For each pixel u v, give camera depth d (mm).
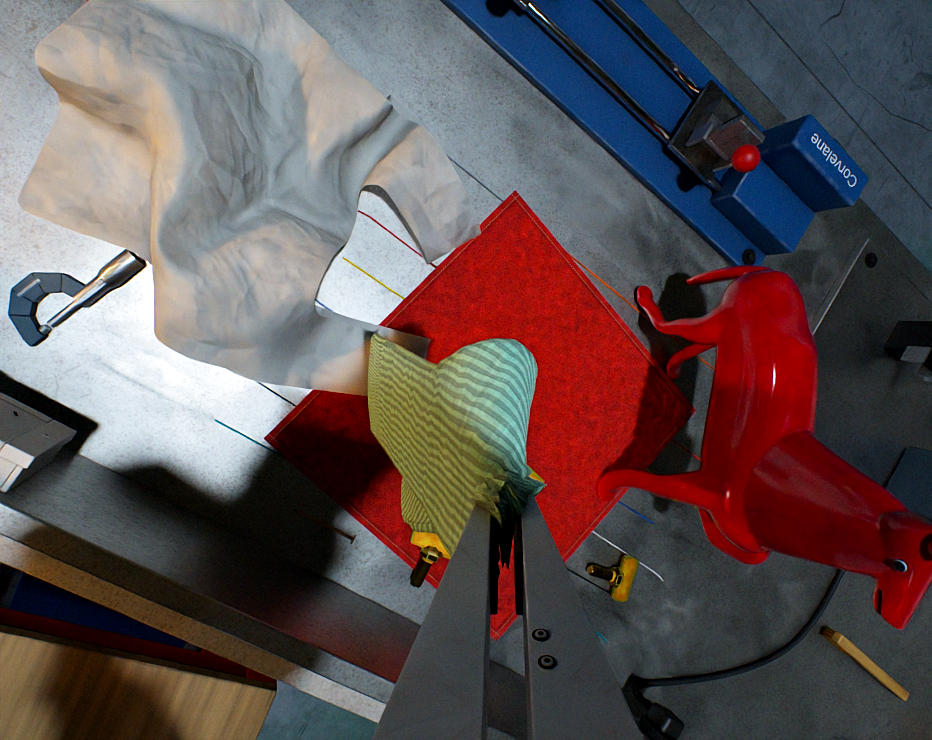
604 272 634
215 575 441
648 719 625
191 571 425
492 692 551
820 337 720
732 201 627
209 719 681
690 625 712
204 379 521
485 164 583
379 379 366
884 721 835
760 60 1680
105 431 501
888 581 372
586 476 645
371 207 553
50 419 446
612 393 645
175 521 486
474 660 124
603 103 603
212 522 530
